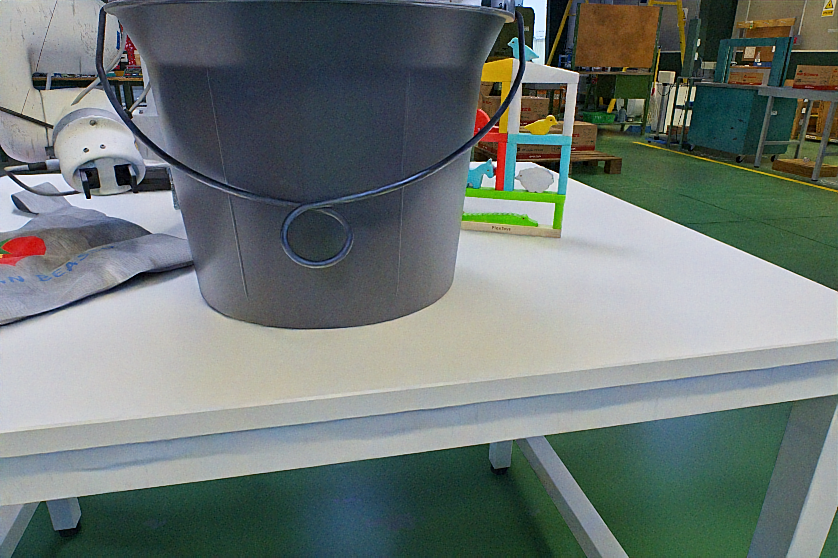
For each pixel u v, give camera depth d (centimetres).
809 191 454.8
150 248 54.8
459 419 39.3
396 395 36.3
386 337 42.8
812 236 335.1
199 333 43.0
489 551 117.2
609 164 509.4
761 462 144.0
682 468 141.7
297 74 35.3
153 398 34.7
